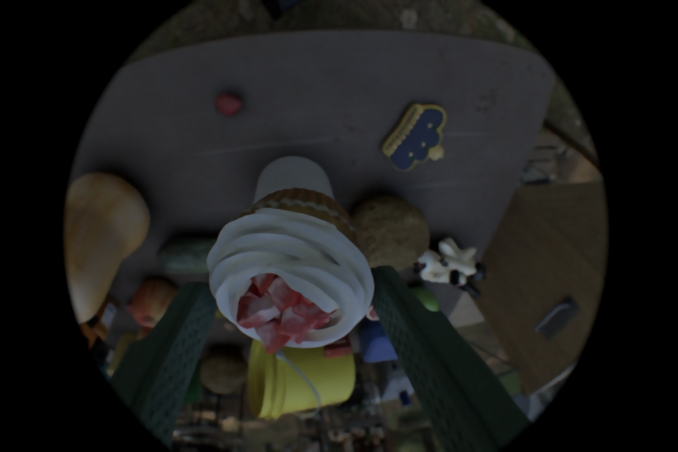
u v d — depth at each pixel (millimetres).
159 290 358
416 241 292
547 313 487
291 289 75
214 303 96
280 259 76
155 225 317
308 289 70
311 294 70
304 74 234
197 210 315
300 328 85
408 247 286
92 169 248
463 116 286
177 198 298
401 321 74
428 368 58
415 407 6103
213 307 97
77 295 159
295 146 281
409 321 72
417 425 6674
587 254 392
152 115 230
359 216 305
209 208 316
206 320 88
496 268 653
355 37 218
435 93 264
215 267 79
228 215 328
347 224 88
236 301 89
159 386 51
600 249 399
